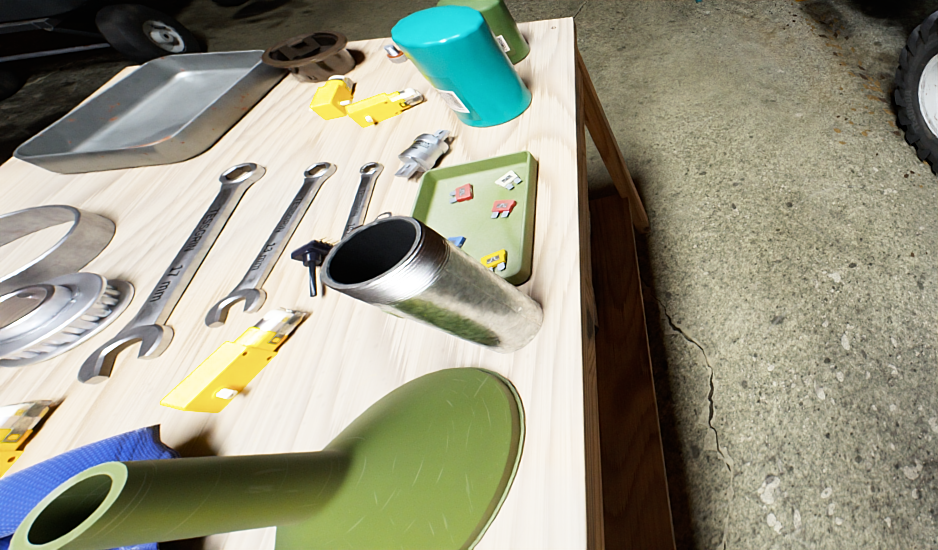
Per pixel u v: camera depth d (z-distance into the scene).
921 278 1.087
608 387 0.677
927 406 0.873
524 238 0.326
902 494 0.766
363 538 0.180
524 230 0.330
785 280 1.053
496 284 0.244
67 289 0.270
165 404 0.233
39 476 0.186
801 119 1.512
